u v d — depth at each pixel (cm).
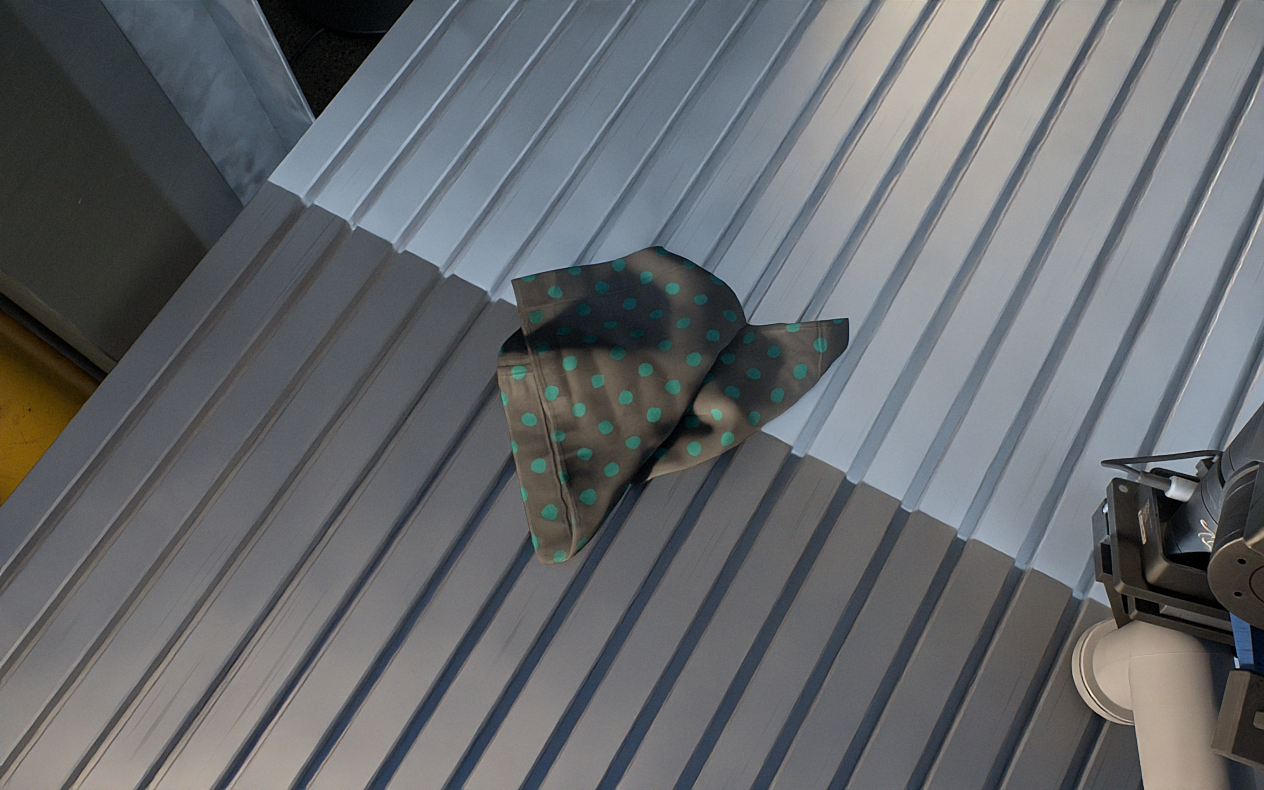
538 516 64.2
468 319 69.0
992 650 61.7
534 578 63.2
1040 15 78.2
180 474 65.4
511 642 61.9
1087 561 63.5
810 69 75.3
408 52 75.9
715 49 75.9
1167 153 72.9
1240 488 44.3
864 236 70.9
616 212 72.8
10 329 98.3
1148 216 71.2
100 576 63.3
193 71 98.8
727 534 64.0
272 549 63.8
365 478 66.5
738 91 74.7
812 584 63.0
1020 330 68.5
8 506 64.8
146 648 61.9
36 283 82.3
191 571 63.4
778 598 62.8
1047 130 74.9
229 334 68.6
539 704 60.7
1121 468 52.4
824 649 61.8
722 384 64.9
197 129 103.0
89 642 62.0
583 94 74.6
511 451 65.9
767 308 69.0
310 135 73.6
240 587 63.0
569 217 71.3
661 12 77.0
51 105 75.6
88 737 60.2
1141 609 52.1
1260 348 69.3
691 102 75.8
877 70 75.2
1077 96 74.4
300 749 60.0
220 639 62.0
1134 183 73.5
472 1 77.4
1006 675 61.2
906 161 74.1
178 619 62.4
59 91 75.7
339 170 72.6
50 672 61.4
